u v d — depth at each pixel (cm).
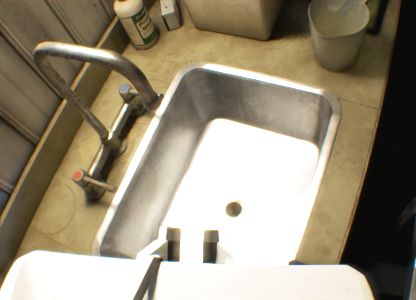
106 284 19.0
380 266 130.7
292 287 19.8
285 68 85.0
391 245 97.2
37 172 81.2
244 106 97.3
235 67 88.0
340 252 66.4
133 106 85.7
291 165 96.9
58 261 20.2
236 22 86.7
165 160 92.7
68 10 78.5
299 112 89.4
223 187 98.5
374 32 84.1
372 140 73.7
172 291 19.1
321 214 70.0
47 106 81.7
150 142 84.8
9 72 69.1
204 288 19.4
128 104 84.6
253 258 89.4
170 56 93.7
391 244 96.9
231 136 104.1
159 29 98.6
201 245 93.5
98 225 79.0
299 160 97.0
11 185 77.0
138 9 85.3
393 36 82.7
